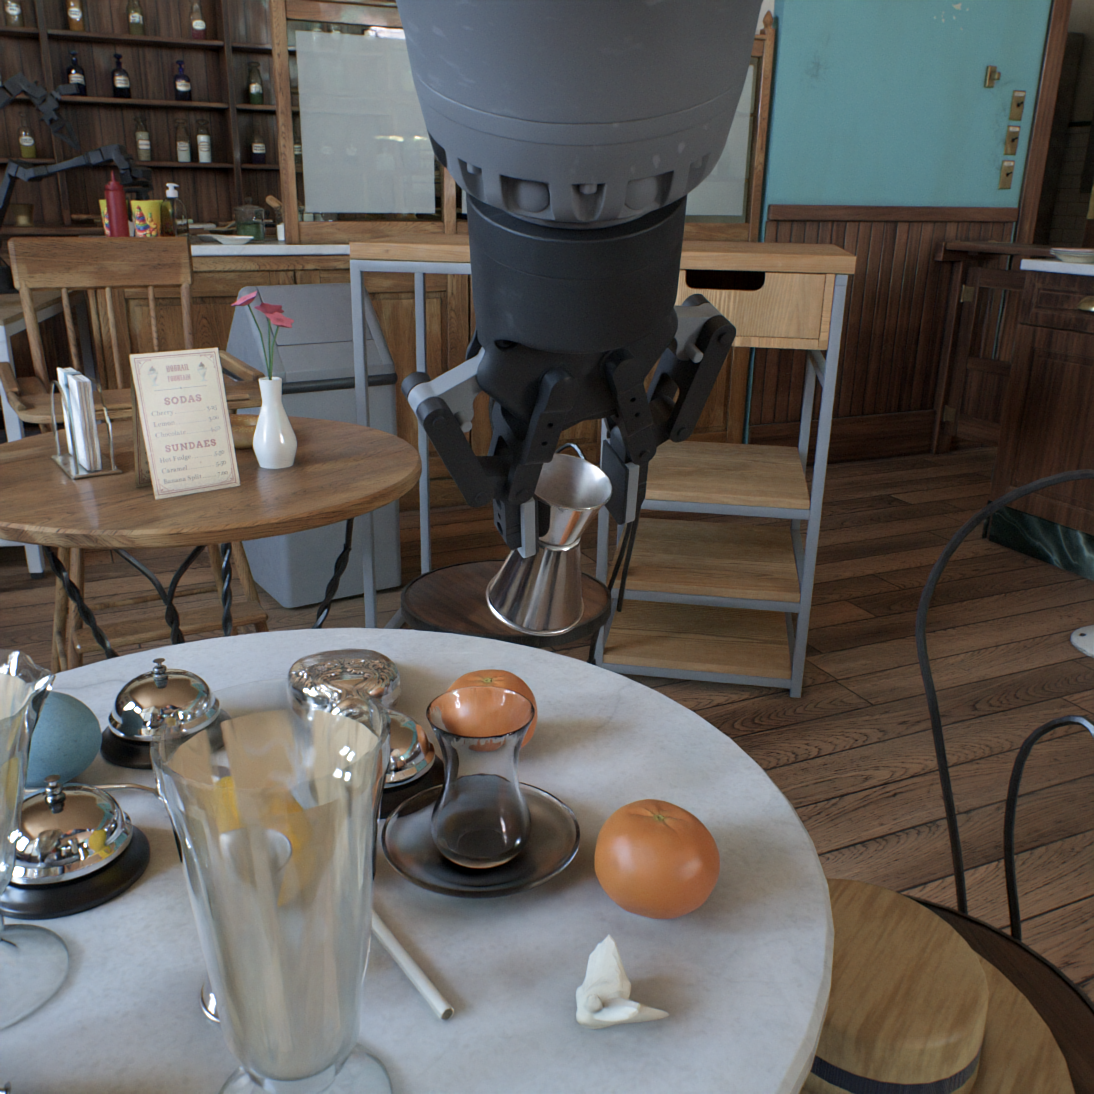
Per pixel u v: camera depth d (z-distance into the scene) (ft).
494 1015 1.543
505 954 1.666
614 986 1.520
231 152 16.513
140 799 2.066
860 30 12.664
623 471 1.490
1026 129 14.200
